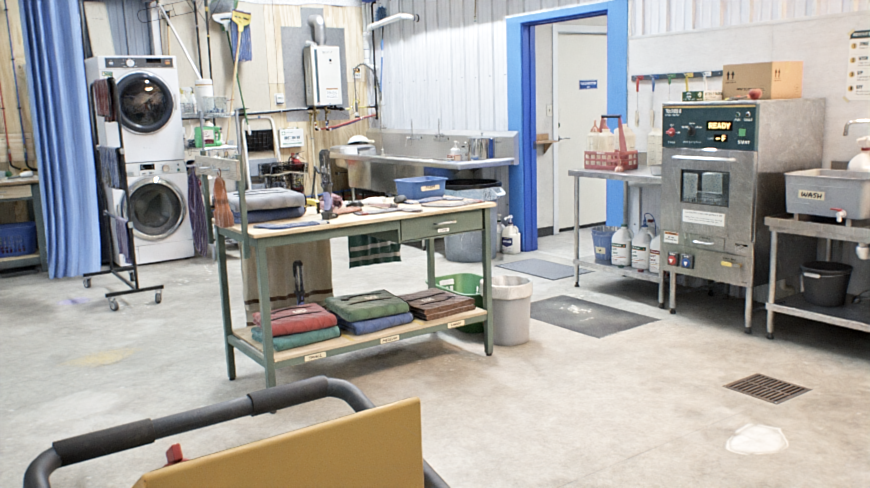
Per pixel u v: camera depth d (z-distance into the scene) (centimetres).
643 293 564.5
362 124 940.9
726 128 448.1
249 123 861.3
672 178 485.2
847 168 464.2
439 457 317.5
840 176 447.0
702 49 538.8
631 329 479.8
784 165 453.8
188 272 691.3
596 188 850.9
